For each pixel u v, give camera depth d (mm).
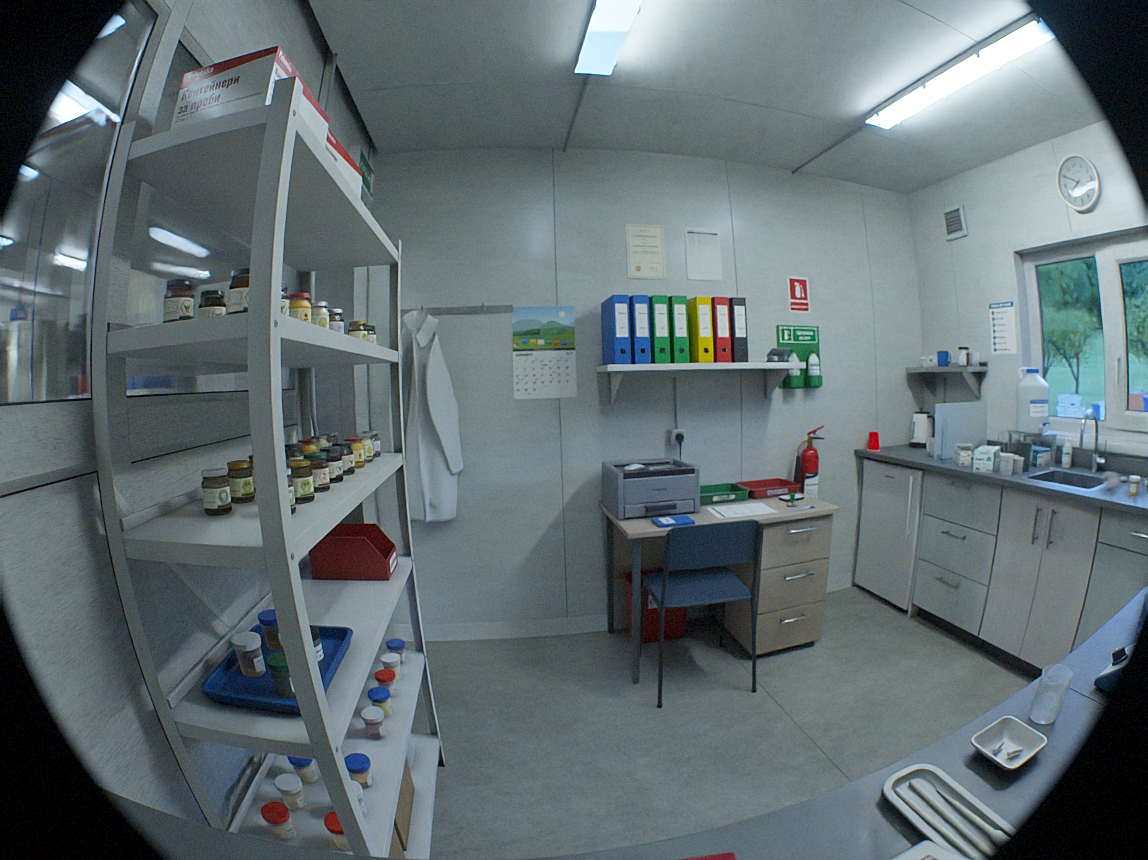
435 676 2309
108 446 555
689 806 1385
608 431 2791
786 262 2899
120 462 639
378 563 1360
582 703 2096
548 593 2788
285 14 1128
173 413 828
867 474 2951
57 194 2612
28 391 2464
